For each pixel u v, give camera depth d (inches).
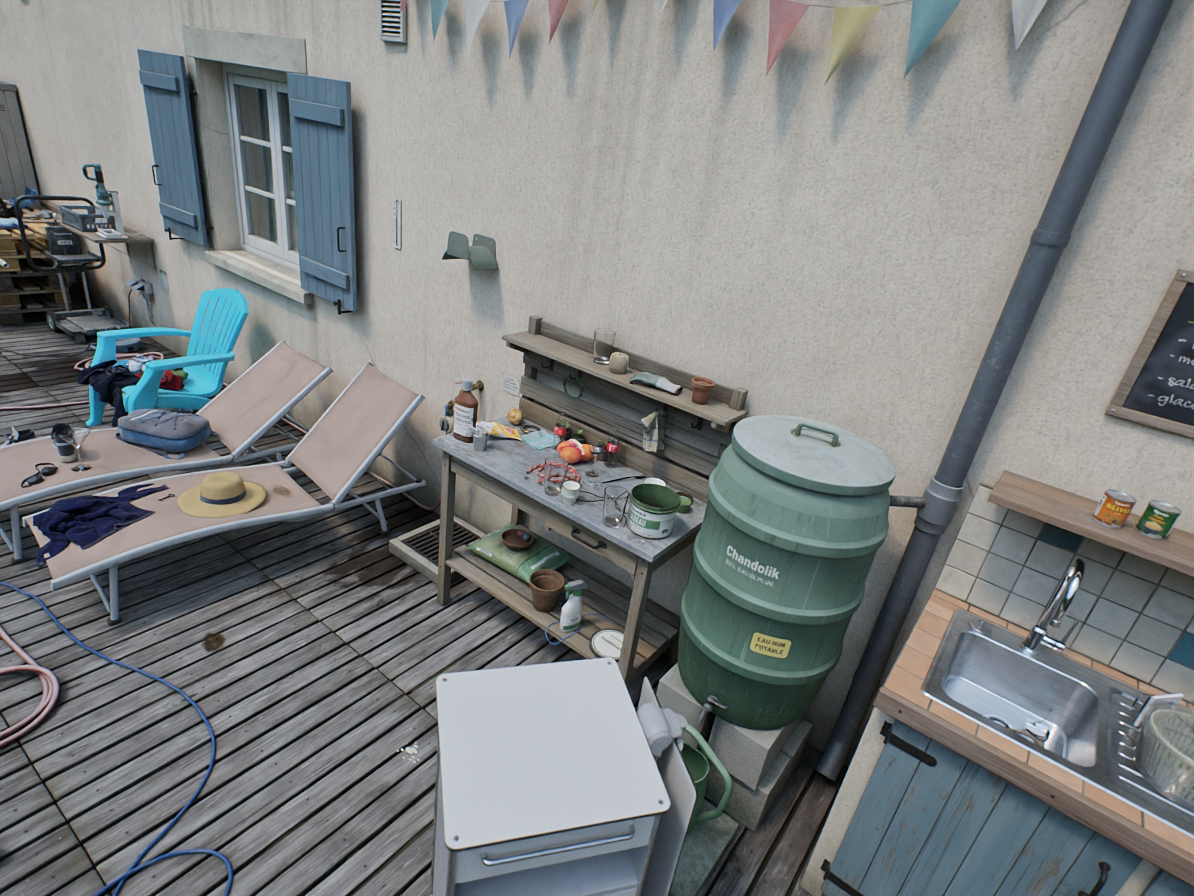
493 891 55.46
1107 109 61.65
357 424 134.92
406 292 136.15
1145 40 59.21
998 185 71.53
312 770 88.66
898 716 66.85
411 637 113.40
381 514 136.66
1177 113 62.09
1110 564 73.82
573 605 103.24
